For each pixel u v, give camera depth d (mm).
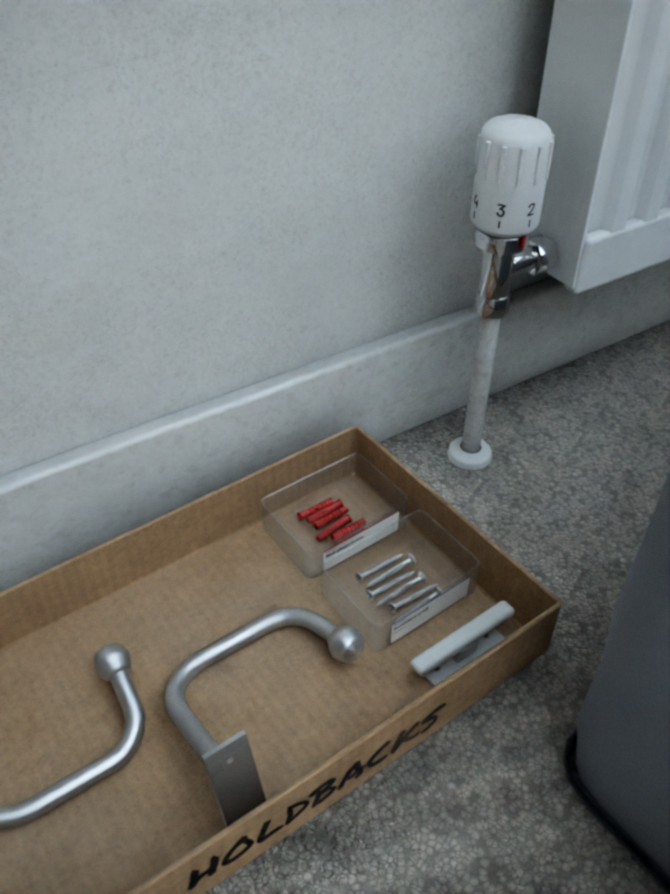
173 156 457
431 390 678
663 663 352
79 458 526
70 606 542
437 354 656
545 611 492
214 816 445
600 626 543
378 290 603
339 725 486
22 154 413
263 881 422
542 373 753
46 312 470
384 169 542
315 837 439
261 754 472
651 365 767
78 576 532
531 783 462
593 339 766
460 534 559
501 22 524
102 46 403
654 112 515
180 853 429
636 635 364
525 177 493
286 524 609
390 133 528
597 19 471
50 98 404
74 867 423
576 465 662
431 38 503
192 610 550
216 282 522
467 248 628
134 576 564
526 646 498
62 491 530
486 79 544
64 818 443
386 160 539
